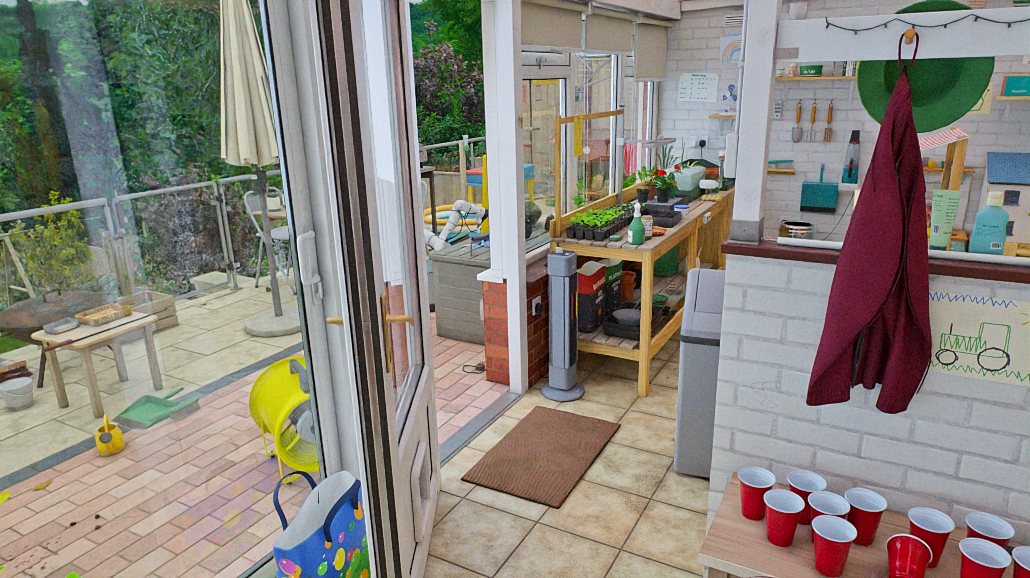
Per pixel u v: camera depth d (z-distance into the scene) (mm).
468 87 22979
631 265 4827
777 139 4982
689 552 2326
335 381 2307
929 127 1655
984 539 1542
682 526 2461
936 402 1698
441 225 6916
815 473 1903
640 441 3040
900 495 1803
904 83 1505
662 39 5016
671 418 3237
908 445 1758
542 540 2405
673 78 5225
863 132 4697
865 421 1795
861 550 1663
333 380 2311
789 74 4749
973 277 1570
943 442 1715
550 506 2589
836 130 4773
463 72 25922
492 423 3233
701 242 4895
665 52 5109
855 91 4650
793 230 4834
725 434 2004
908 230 1510
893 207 1501
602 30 4006
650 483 2725
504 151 3152
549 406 3385
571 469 2818
